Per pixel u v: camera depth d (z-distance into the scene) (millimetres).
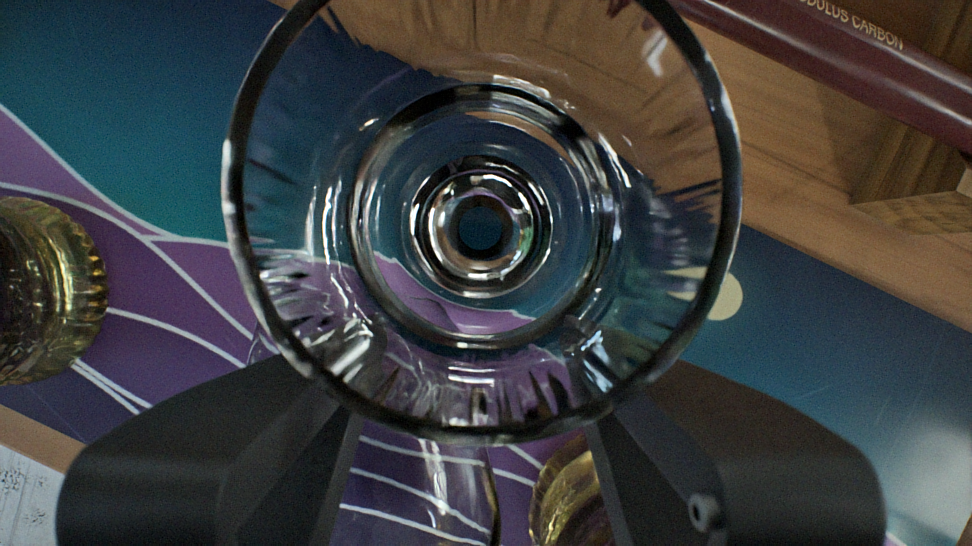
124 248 245
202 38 243
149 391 247
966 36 221
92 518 68
